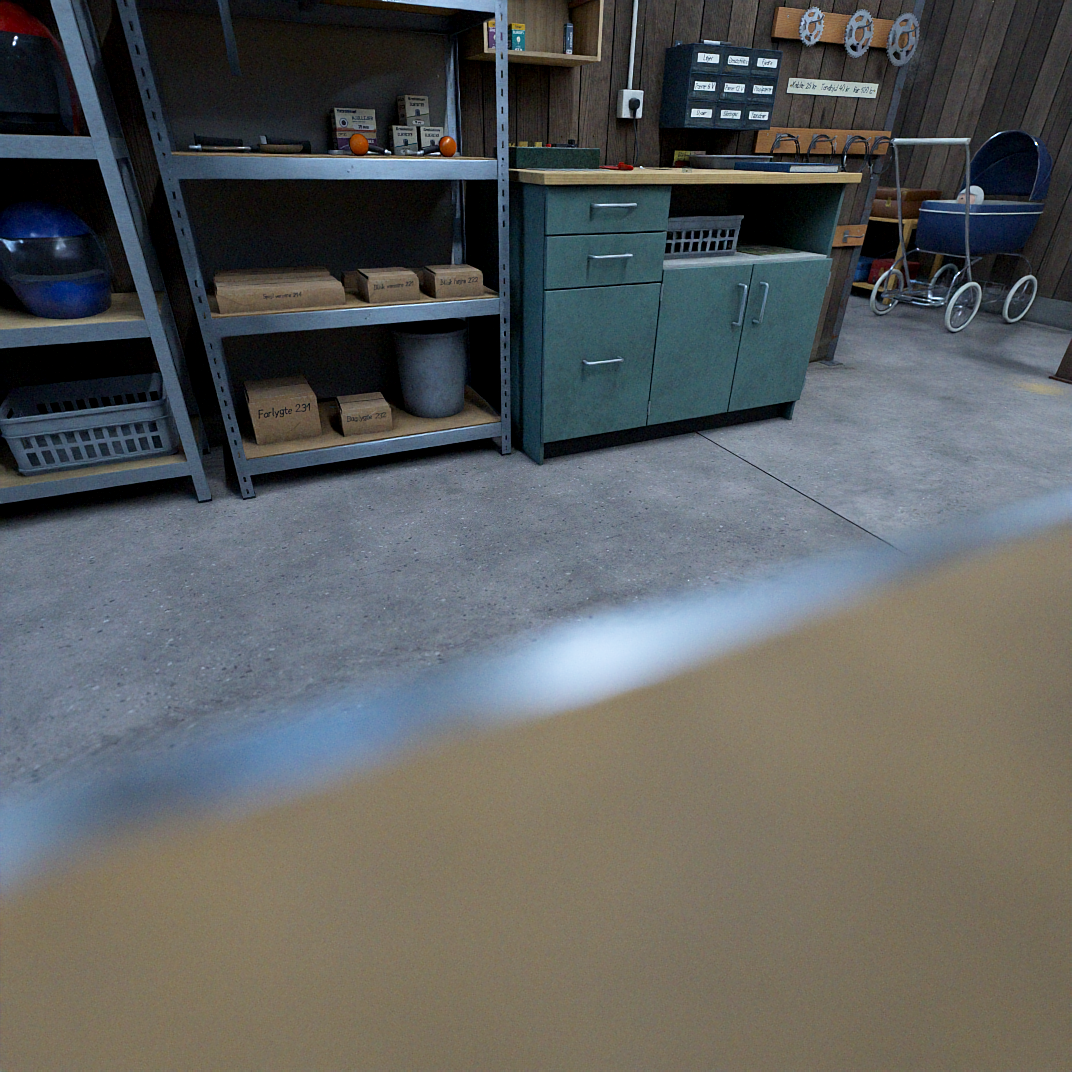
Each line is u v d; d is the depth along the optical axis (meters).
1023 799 0.075
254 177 1.608
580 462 2.257
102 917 0.062
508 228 1.928
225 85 1.846
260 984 0.057
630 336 2.111
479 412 2.306
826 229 2.302
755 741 0.082
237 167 1.585
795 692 0.089
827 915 0.063
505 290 2.014
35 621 1.465
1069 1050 0.054
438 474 2.156
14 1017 0.055
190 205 1.942
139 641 1.411
